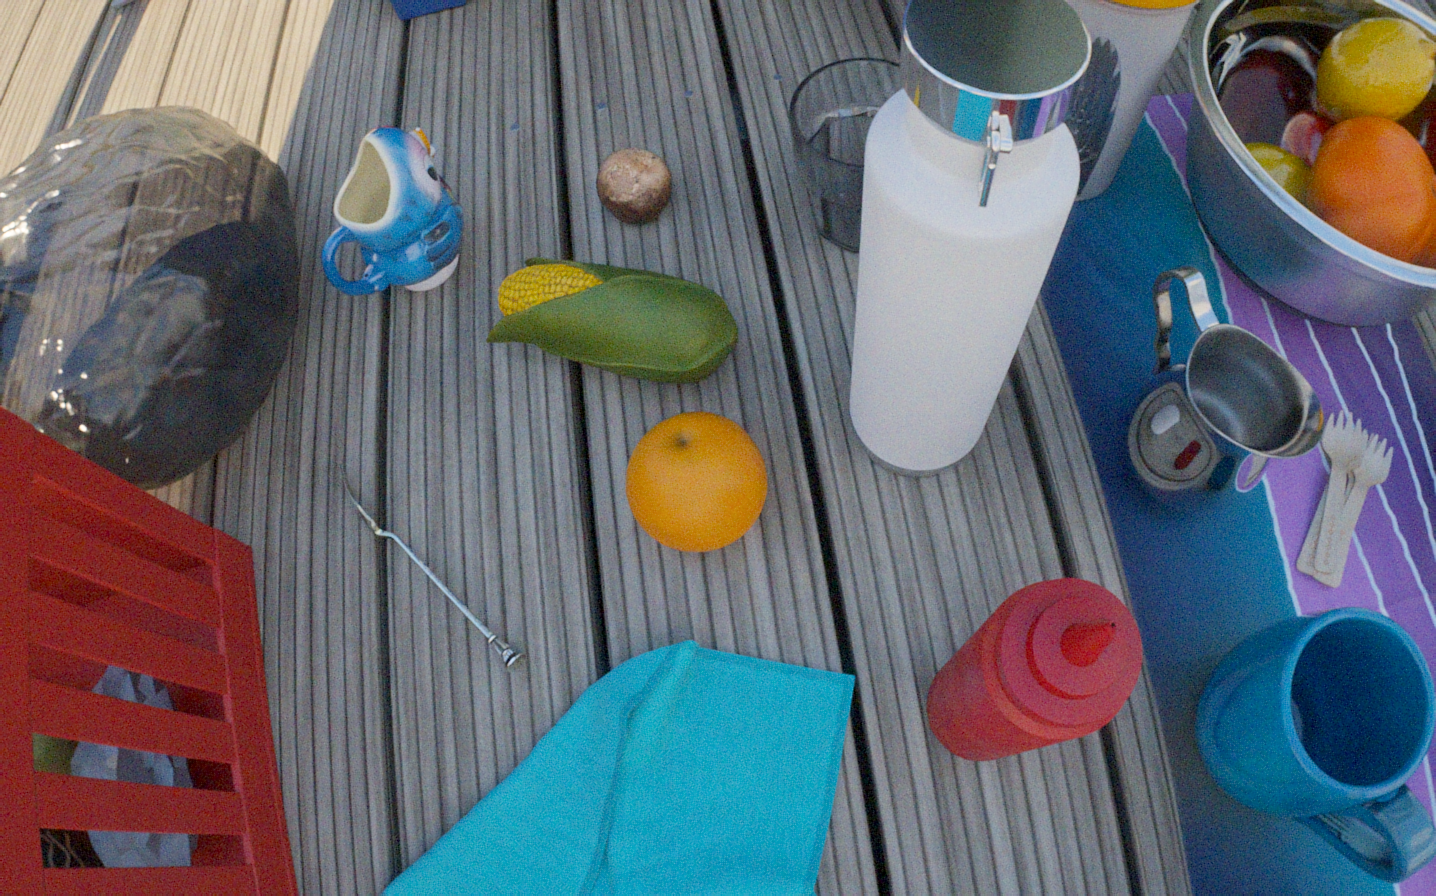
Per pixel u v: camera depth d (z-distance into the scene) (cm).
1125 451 43.8
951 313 31.3
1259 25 44.2
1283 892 36.4
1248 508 43.7
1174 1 35.4
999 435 47.4
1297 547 42.5
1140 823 39.1
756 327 51.6
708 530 42.5
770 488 47.9
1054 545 44.8
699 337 46.0
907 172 27.3
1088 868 38.7
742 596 46.0
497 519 49.3
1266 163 43.9
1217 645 41.5
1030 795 40.5
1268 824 37.8
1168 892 37.6
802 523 47.0
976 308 30.8
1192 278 37.3
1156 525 44.2
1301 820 34.8
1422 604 40.3
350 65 65.4
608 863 41.0
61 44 75.8
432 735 45.2
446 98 62.2
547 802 42.9
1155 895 37.7
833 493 47.4
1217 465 38.0
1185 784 39.3
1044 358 48.6
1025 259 28.3
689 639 45.5
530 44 63.1
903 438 42.6
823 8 60.9
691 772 42.8
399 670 46.8
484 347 53.5
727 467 42.0
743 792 42.1
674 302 45.9
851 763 42.2
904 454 44.3
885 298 33.1
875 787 42.3
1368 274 36.4
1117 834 39.1
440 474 50.7
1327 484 43.0
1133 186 51.9
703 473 41.6
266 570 49.9
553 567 47.8
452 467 50.8
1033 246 27.7
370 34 66.5
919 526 46.1
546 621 46.8
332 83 64.9
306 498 51.3
